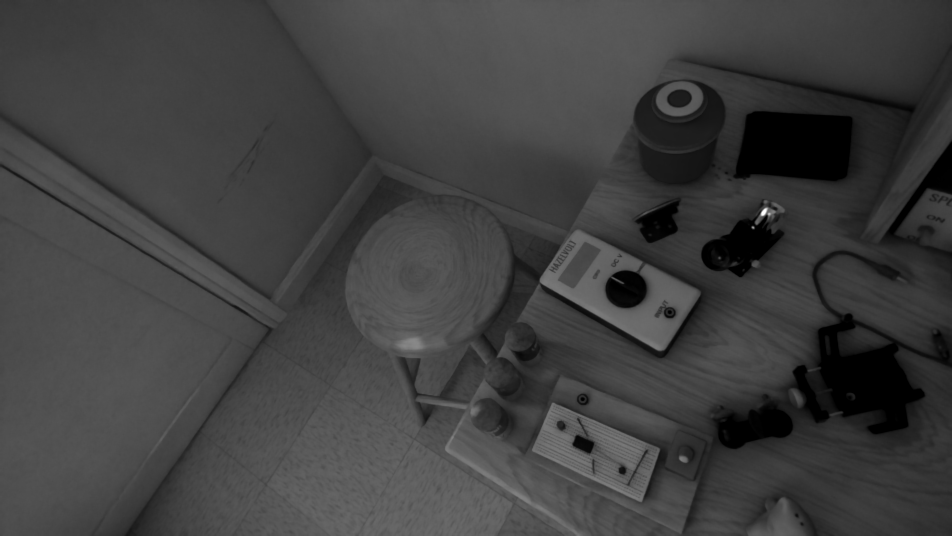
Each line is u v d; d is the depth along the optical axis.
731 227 0.689
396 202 1.867
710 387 0.620
